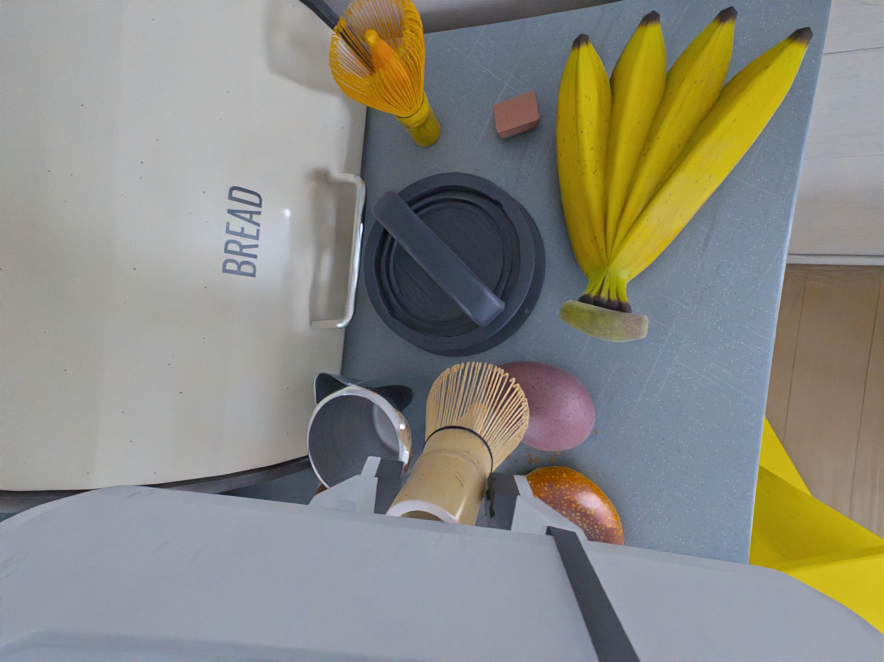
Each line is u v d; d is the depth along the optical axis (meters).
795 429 0.978
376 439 0.318
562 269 0.281
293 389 0.281
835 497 0.957
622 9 0.269
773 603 0.088
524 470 0.289
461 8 0.313
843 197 0.596
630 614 0.078
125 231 0.216
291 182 0.263
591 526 0.246
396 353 0.322
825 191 0.580
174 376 0.230
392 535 0.090
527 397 0.232
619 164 0.231
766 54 0.201
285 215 0.262
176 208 0.224
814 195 0.596
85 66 0.208
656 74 0.219
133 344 0.221
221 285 0.240
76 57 0.207
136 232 0.218
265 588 0.072
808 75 0.238
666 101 0.220
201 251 0.232
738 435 0.247
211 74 0.228
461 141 0.304
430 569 0.082
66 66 0.206
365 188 0.271
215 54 0.229
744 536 0.247
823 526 0.470
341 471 0.256
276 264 0.261
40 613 0.064
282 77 0.252
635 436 0.266
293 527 0.089
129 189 0.215
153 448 0.228
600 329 0.204
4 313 0.209
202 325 0.236
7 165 0.206
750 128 0.209
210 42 0.227
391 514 0.123
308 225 0.277
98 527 0.082
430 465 0.139
